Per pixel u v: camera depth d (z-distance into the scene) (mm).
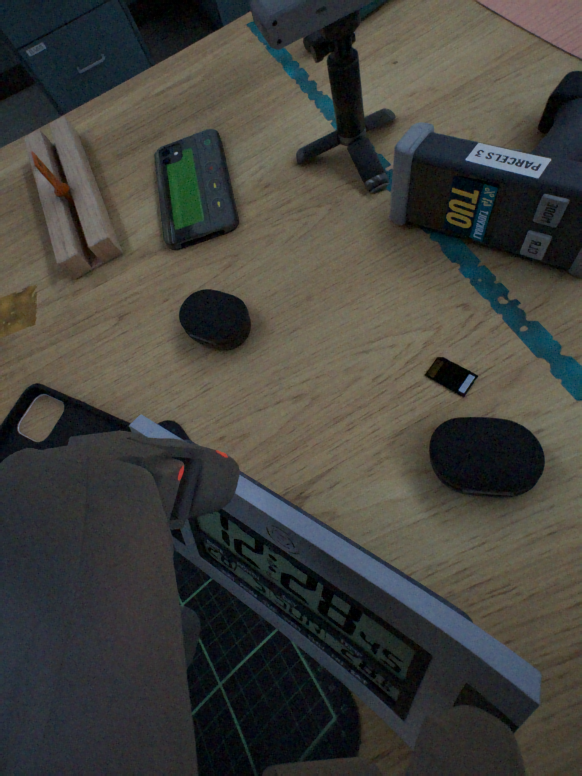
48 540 67
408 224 438
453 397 354
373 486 340
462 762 94
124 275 502
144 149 595
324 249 449
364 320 403
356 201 467
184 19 2423
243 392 401
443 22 555
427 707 228
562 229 348
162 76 660
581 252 352
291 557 226
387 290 411
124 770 50
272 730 292
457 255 409
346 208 466
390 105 516
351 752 280
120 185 574
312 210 476
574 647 279
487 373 356
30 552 64
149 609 65
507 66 497
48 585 61
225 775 291
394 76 536
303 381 391
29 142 613
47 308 508
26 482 81
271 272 453
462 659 181
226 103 595
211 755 296
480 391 351
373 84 539
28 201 606
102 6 1831
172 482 139
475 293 389
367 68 555
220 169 523
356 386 377
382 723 283
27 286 533
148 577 69
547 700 273
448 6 565
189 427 399
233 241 485
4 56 2388
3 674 52
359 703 289
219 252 483
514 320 369
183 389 418
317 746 284
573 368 342
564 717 270
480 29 533
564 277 376
